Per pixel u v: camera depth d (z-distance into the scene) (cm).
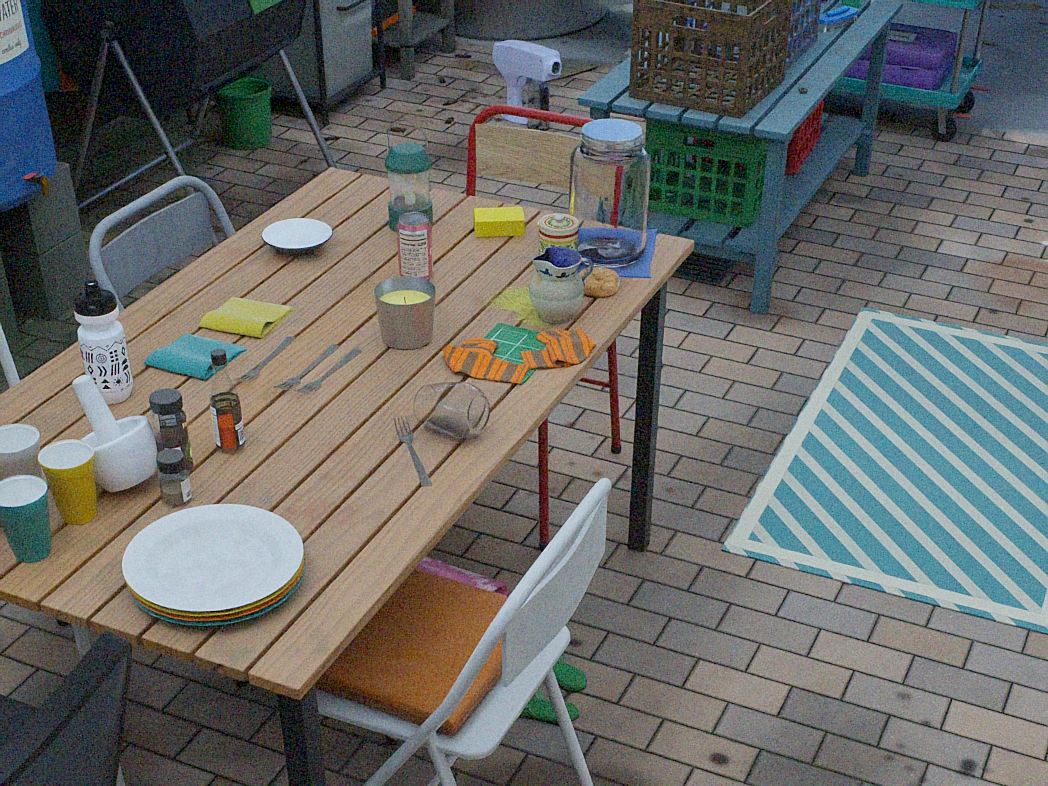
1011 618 326.8
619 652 317.5
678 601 331.2
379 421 249.3
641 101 414.9
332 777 287.8
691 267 459.0
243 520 220.0
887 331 428.0
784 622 325.8
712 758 292.8
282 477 236.1
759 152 427.3
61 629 321.7
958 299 445.0
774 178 411.0
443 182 508.4
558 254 274.9
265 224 308.6
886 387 403.5
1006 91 581.4
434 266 294.3
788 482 367.3
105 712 166.3
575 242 288.3
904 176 516.0
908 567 340.8
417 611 248.4
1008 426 388.5
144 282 448.7
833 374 408.6
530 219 312.4
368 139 537.5
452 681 234.8
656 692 307.7
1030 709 304.7
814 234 479.1
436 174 513.6
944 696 307.6
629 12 652.9
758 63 406.3
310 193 321.0
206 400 254.1
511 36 619.0
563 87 580.3
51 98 482.4
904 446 380.6
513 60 535.9
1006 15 654.5
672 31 400.9
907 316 435.2
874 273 457.9
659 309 307.1
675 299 443.3
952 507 359.6
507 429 247.7
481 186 506.1
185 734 296.7
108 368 247.7
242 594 206.4
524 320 277.1
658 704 304.9
